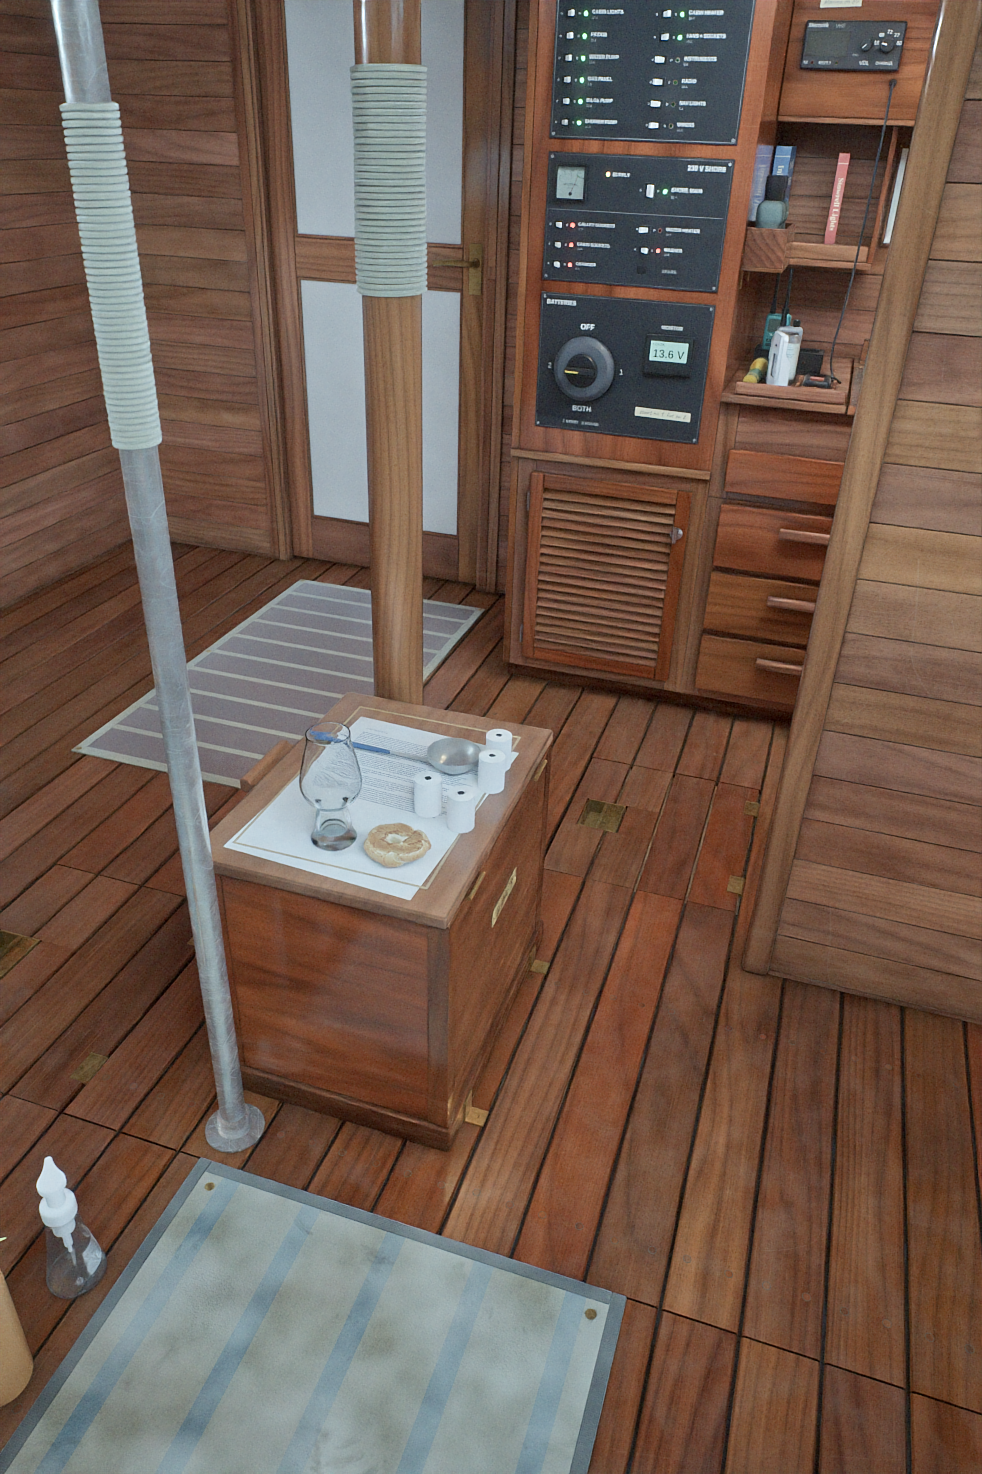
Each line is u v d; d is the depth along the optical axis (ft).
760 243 7.480
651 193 7.404
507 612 9.465
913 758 5.514
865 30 7.533
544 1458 4.084
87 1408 4.185
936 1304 4.692
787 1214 5.059
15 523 10.785
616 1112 5.551
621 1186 5.162
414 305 5.242
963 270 4.394
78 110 3.014
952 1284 4.777
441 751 5.587
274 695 9.407
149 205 10.786
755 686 8.977
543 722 9.169
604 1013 6.171
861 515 4.964
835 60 7.672
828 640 5.310
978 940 5.920
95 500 11.912
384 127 4.780
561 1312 4.590
